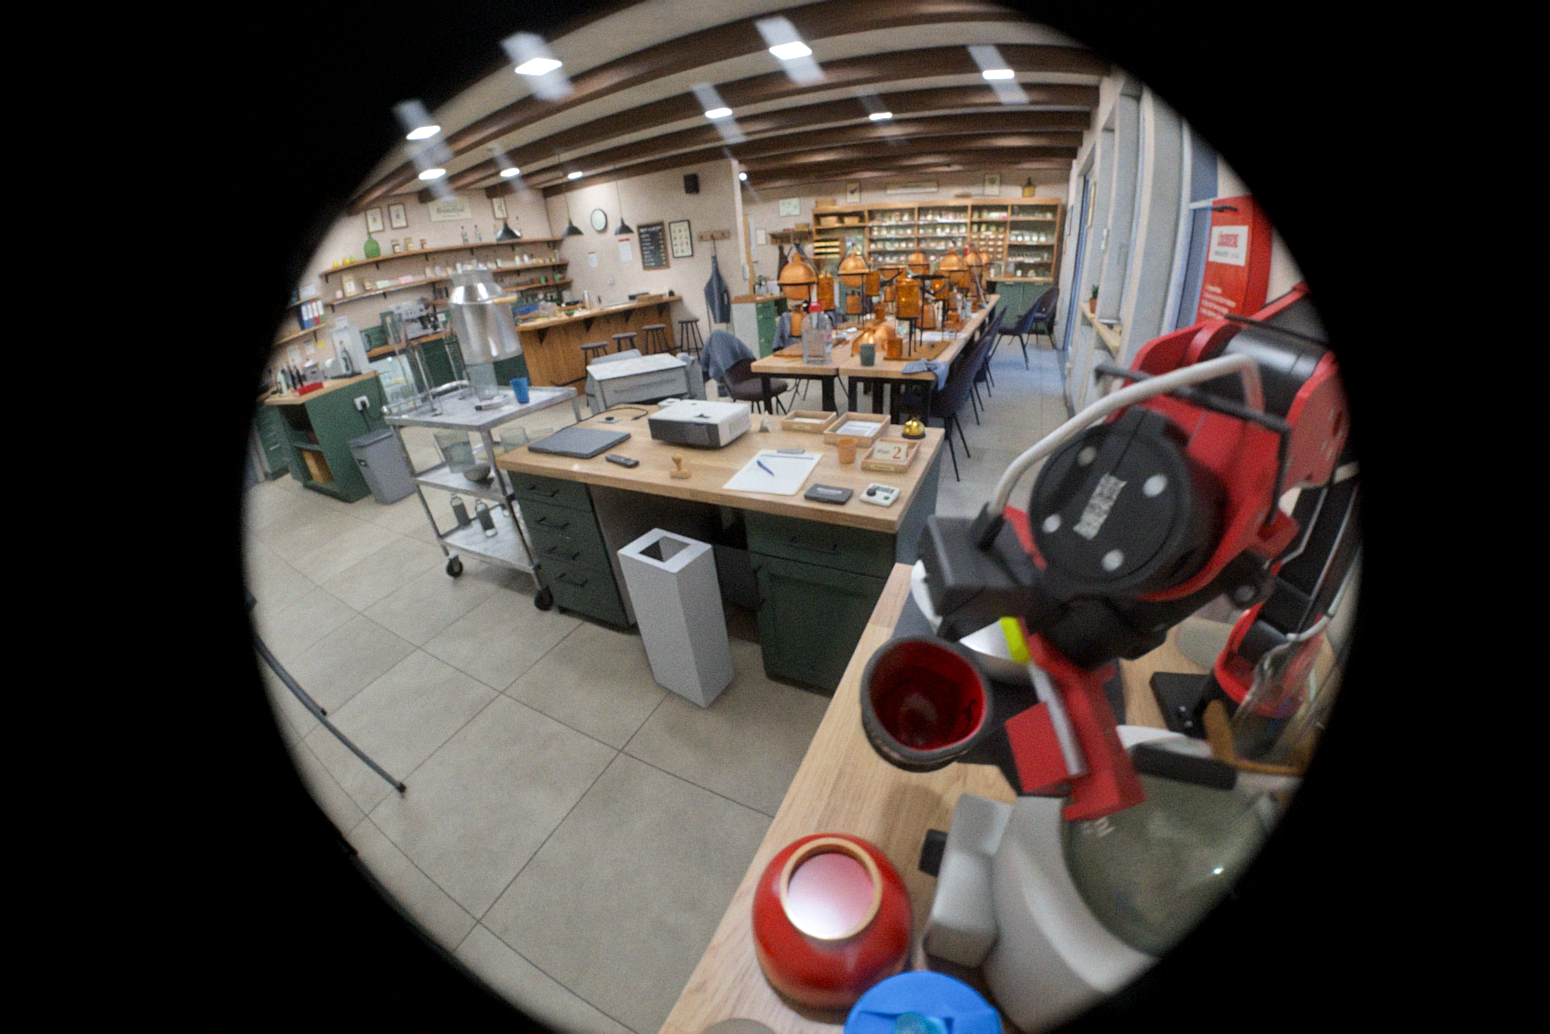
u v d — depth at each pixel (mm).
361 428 3369
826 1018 288
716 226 6052
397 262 5143
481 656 1901
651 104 3665
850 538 1277
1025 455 179
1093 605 216
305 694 1518
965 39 2597
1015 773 238
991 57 2680
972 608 204
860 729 503
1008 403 4519
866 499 1250
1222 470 162
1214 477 158
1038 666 235
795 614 1513
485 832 1257
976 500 2853
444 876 1131
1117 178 2552
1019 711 499
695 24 2300
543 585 2110
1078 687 230
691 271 6498
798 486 1354
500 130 3216
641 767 1452
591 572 1850
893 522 1172
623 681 1766
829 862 326
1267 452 149
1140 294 1904
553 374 5340
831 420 1784
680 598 1403
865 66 2995
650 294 6485
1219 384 181
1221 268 874
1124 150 2456
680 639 1511
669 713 1631
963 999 203
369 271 4857
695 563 1426
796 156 6157
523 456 1719
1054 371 5601
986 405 4489
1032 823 265
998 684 533
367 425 3408
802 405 4791
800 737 1526
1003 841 288
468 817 1294
